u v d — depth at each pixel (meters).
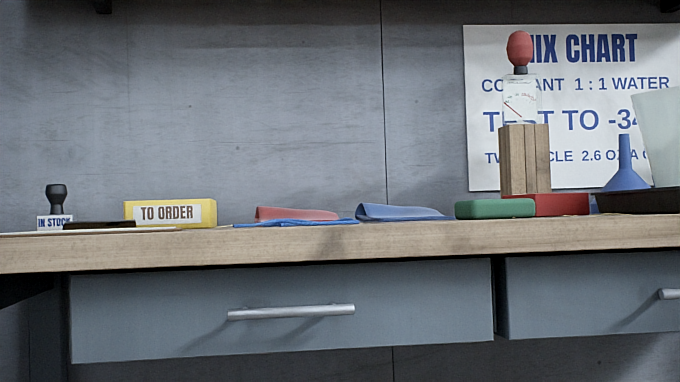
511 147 1.468
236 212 1.531
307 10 1.561
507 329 1.053
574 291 1.062
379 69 1.575
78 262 0.946
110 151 1.506
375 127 1.570
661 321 1.075
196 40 1.533
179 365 1.508
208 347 1.000
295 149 1.549
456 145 1.589
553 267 1.059
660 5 1.653
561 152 1.610
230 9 1.543
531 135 1.473
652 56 1.641
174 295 0.997
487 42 1.599
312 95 1.557
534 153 1.473
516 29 1.607
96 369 1.489
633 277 1.073
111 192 1.503
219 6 1.540
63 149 1.495
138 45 1.519
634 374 1.619
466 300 1.043
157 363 1.503
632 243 1.032
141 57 1.519
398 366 1.560
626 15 1.643
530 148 1.472
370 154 1.567
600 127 1.622
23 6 1.495
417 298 1.035
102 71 1.509
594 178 1.617
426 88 1.586
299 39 1.557
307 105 1.555
